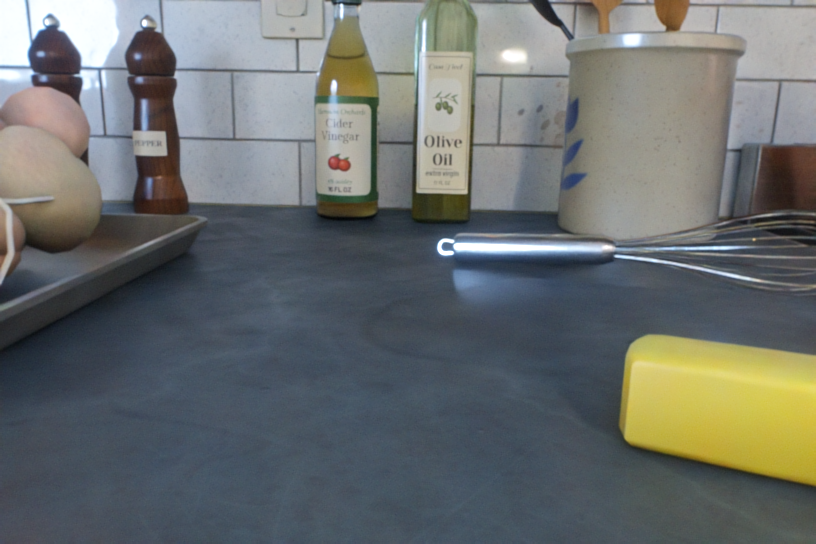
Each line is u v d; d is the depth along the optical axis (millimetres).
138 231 510
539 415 235
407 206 753
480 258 467
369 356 289
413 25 707
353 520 172
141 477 190
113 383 255
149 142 650
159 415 229
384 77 721
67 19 722
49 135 360
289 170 750
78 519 170
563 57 707
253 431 219
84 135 384
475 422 228
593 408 241
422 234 592
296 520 171
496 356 292
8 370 265
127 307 354
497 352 297
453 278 432
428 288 406
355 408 237
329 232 593
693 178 551
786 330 337
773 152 678
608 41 541
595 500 183
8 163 326
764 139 718
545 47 706
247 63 724
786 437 188
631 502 182
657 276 449
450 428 223
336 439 214
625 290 411
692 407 198
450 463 201
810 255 532
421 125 629
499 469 198
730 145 721
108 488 184
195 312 348
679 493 187
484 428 224
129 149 752
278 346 299
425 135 630
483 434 220
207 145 747
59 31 646
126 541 161
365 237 572
